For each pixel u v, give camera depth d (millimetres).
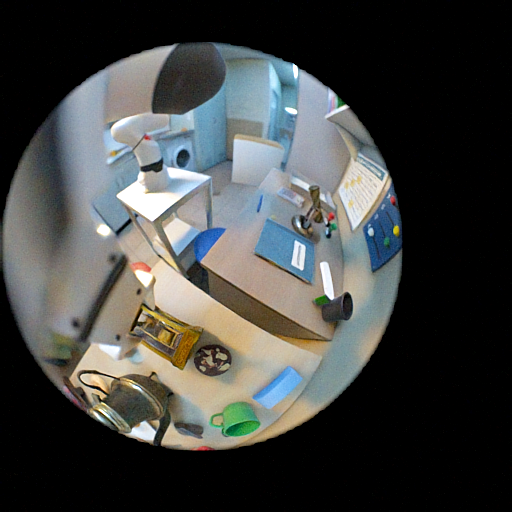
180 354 149
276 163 1336
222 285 392
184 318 267
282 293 274
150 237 1367
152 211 447
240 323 250
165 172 511
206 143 1751
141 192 546
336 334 145
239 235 387
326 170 423
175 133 1211
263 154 1309
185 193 492
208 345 226
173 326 182
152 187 515
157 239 934
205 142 1717
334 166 349
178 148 1442
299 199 460
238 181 1864
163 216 455
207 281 1053
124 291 72
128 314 77
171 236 938
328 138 244
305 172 570
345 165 265
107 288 53
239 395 134
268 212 438
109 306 56
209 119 1393
